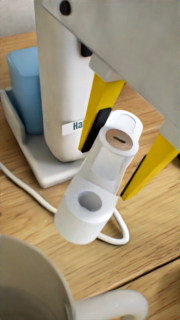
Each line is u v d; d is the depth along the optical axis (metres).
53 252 0.289
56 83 0.268
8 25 0.573
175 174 0.358
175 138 0.143
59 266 0.281
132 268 0.282
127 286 0.271
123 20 0.127
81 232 0.155
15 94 0.393
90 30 0.140
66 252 0.290
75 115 0.291
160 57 0.120
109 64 0.138
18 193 0.332
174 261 0.288
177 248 0.297
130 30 0.126
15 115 0.354
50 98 0.284
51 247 0.292
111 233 0.305
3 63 0.501
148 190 0.341
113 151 0.177
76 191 0.158
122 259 0.287
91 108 0.180
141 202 0.330
